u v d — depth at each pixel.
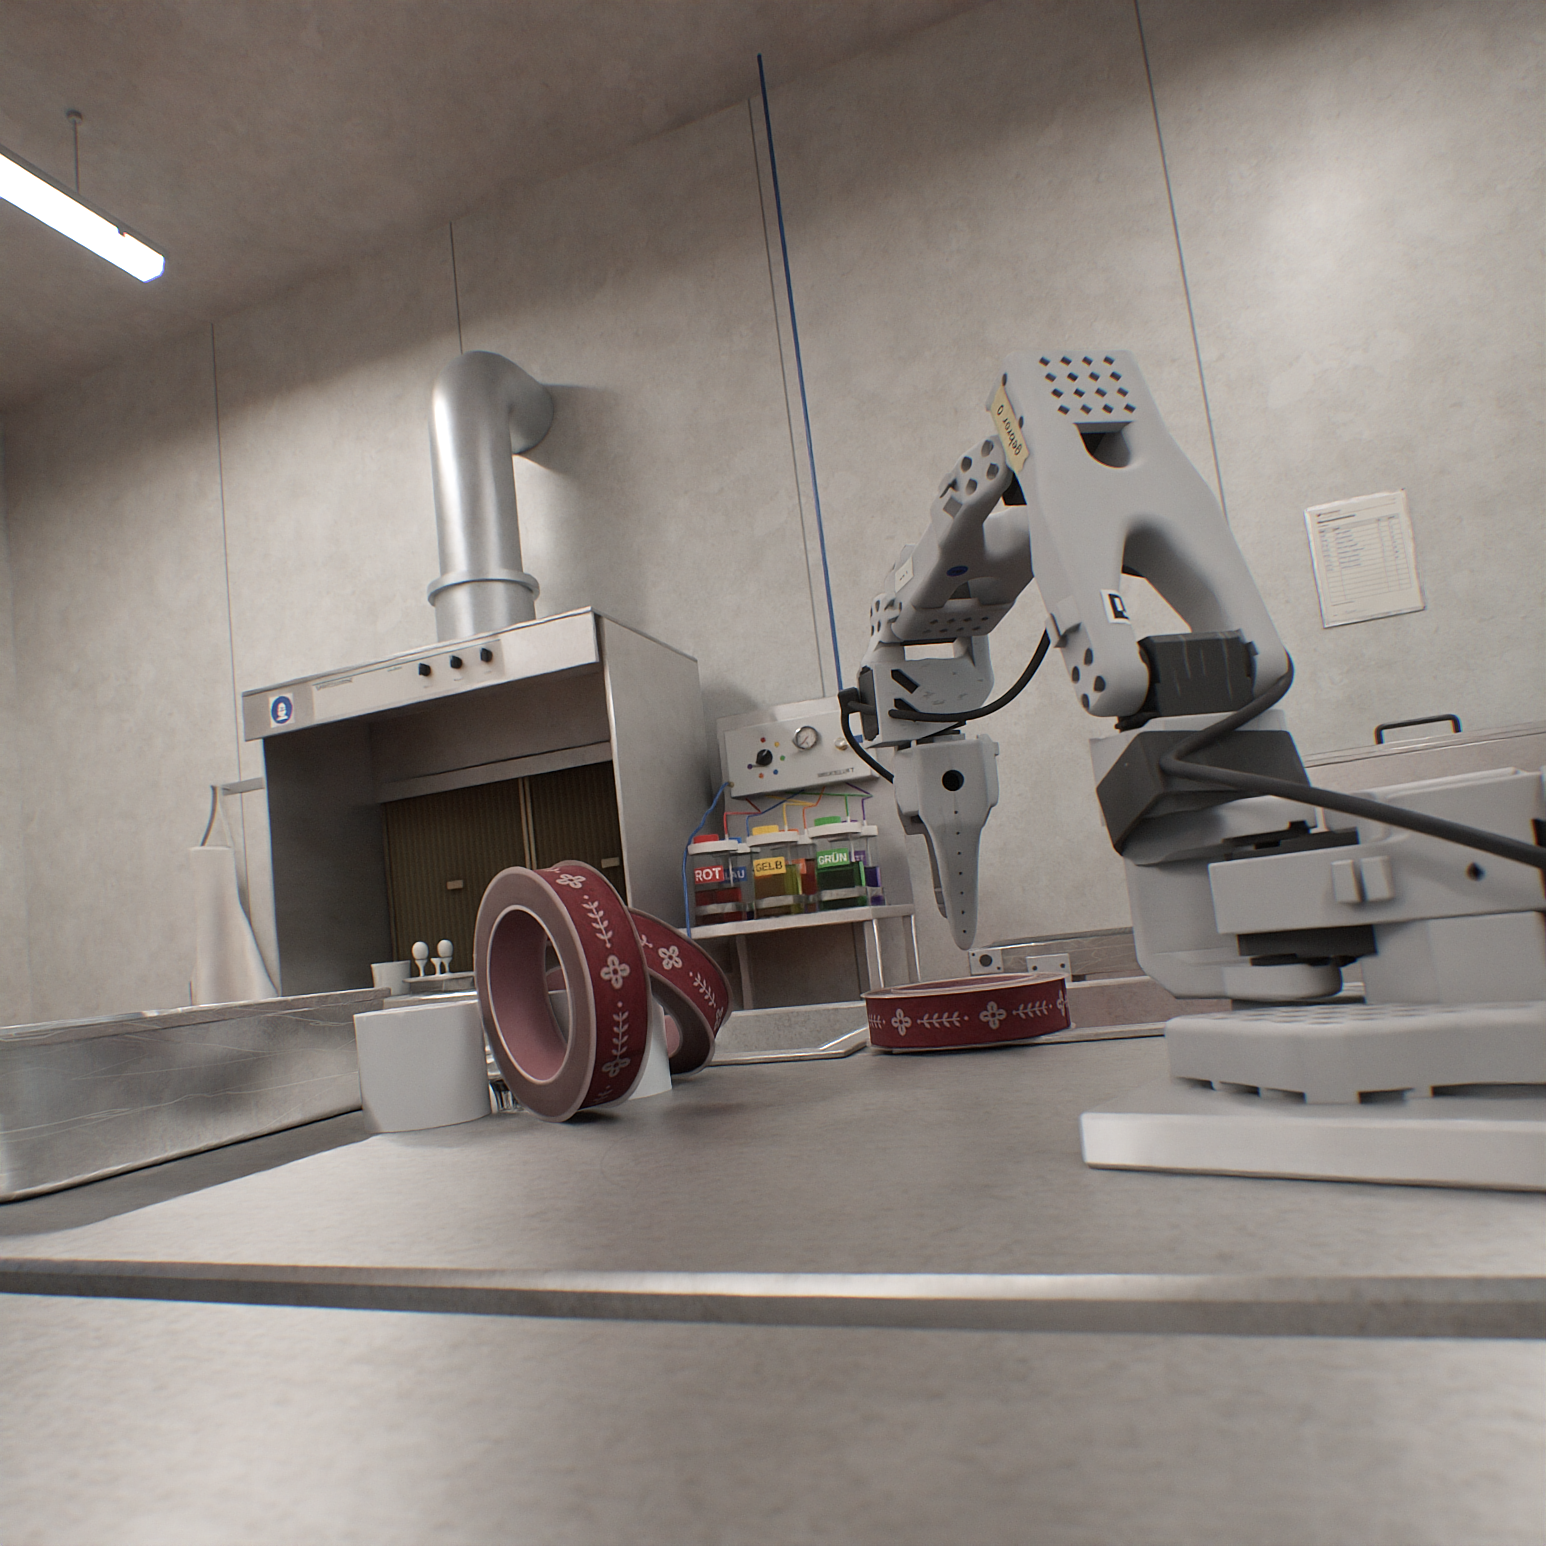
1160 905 0.337
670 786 3.005
